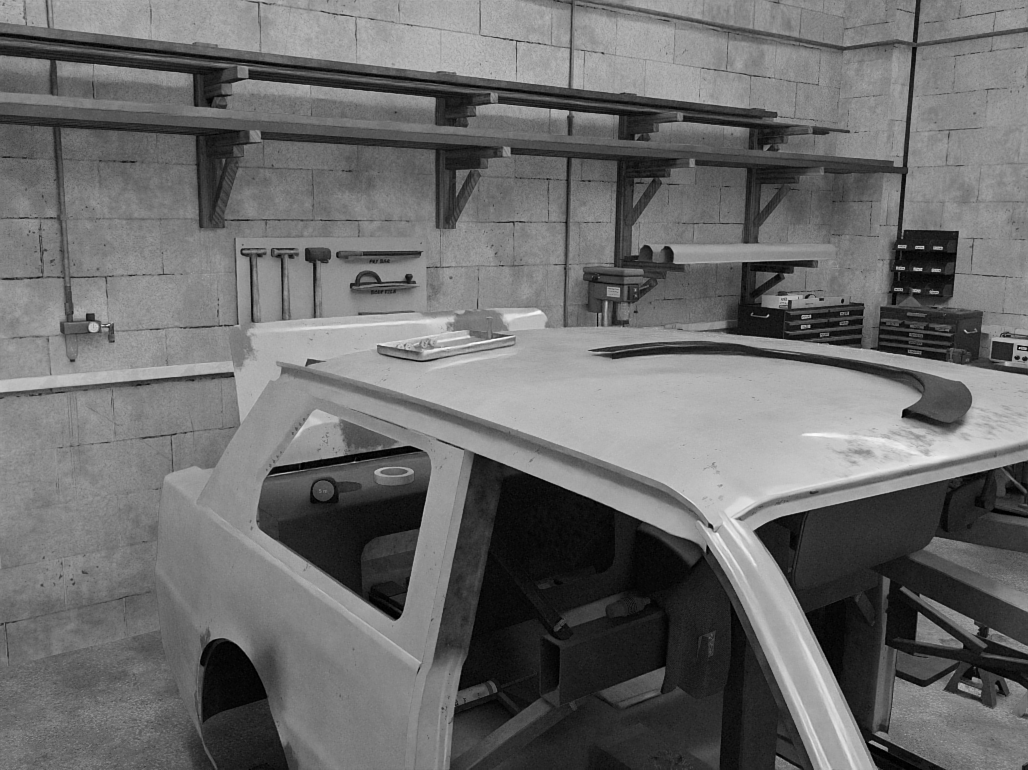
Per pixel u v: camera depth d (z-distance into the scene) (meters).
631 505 1.328
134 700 3.553
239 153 3.708
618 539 3.007
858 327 6.048
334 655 1.879
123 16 3.714
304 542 2.369
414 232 4.628
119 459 3.948
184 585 2.642
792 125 5.732
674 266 5.092
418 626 1.680
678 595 1.881
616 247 5.400
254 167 4.112
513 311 3.309
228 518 2.384
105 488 3.931
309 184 4.271
